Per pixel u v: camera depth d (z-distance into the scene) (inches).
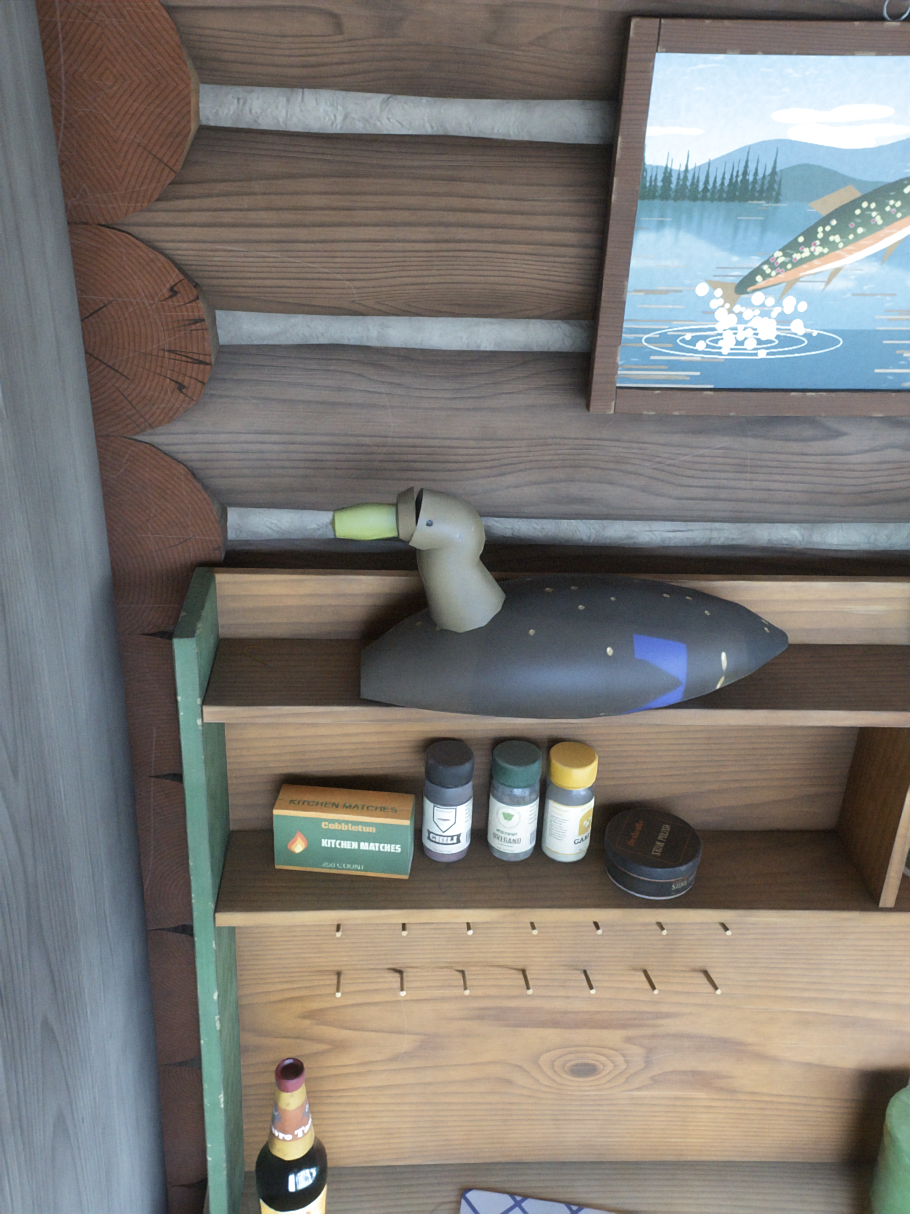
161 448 37.47
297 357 37.72
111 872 40.06
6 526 28.51
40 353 31.30
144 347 35.82
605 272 34.97
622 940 46.87
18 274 29.58
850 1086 51.34
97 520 37.26
